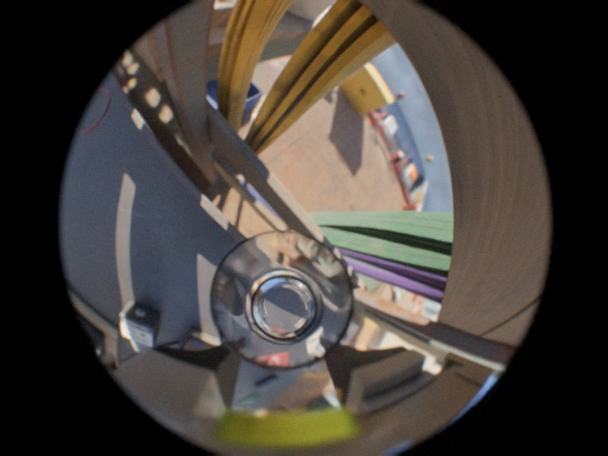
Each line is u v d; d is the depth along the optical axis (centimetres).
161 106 44.4
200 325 19.4
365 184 164.5
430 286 27.8
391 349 5.6
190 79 10.3
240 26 7.7
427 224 19.8
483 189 5.2
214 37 10.8
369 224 28.5
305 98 15.1
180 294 17.8
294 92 15.1
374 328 227.6
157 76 9.2
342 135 140.6
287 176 113.5
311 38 7.7
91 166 6.7
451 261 11.4
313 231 37.8
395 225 24.1
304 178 121.5
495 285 7.1
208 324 20.2
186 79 9.7
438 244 17.5
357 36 6.3
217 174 86.5
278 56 33.3
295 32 18.8
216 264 21.2
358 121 153.6
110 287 9.9
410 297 80.1
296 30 18.4
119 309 10.4
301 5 13.1
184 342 16.0
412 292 39.5
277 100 18.2
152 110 51.4
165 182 15.9
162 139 61.6
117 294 10.6
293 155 114.4
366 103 132.5
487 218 5.8
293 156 114.5
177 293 17.5
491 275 7.3
